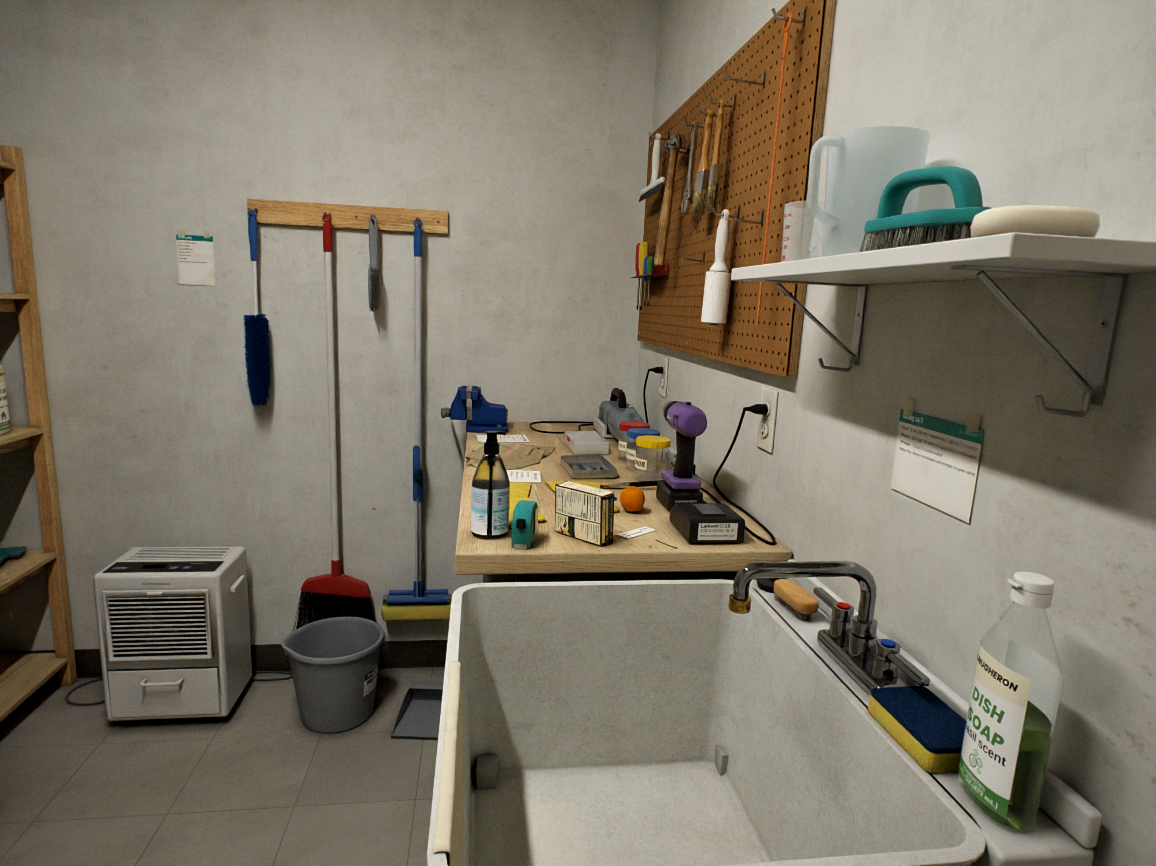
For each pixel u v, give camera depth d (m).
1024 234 0.486
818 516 1.100
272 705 2.198
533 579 1.185
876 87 0.956
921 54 0.859
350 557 2.356
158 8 1.969
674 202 1.867
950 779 0.668
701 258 1.631
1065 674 0.636
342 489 2.307
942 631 0.804
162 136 2.033
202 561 2.070
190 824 1.695
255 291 2.091
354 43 2.055
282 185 2.103
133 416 2.173
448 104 2.122
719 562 1.163
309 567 2.343
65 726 2.049
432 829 0.577
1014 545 0.698
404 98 2.102
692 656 1.139
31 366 2.056
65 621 2.220
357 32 2.050
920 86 0.860
